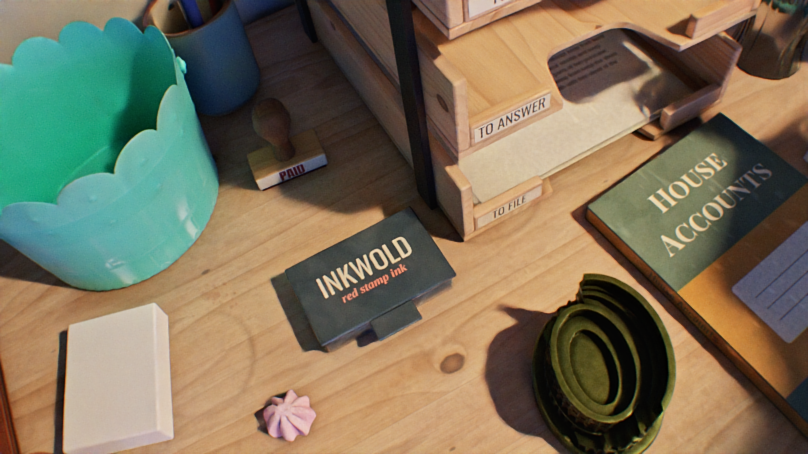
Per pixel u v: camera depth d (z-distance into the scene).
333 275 0.427
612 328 0.358
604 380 0.350
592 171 0.473
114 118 0.536
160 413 0.386
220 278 0.461
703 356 0.383
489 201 0.435
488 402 0.386
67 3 0.534
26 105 0.481
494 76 0.399
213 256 0.472
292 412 0.379
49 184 0.520
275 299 0.445
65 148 0.525
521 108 0.362
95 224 0.396
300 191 0.497
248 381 0.413
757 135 0.473
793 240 0.401
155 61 0.476
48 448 0.401
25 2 0.513
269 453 0.384
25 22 0.526
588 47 0.526
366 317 0.406
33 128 0.494
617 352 0.352
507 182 0.457
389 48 0.392
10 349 0.448
